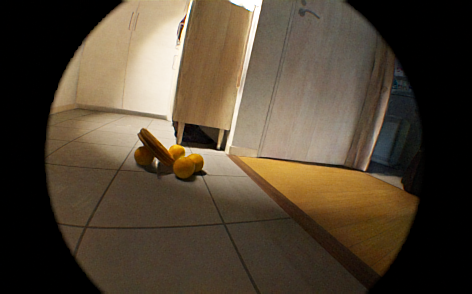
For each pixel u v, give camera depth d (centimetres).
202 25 85.0
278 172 92.9
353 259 35.3
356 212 62.0
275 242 38.0
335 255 36.2
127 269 23.7
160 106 196.7
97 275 20.6
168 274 25.0
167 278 24.3
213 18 85.6
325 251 37.6
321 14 99.3
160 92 191.8
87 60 151.3
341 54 115.7
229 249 33.3
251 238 37.9
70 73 133.8
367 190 95.1
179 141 103.9
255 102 103.5
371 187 104.0
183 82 91.4
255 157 115.6
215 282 25.6
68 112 133.9
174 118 96.0
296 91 111.2
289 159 128.0
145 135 57.0
